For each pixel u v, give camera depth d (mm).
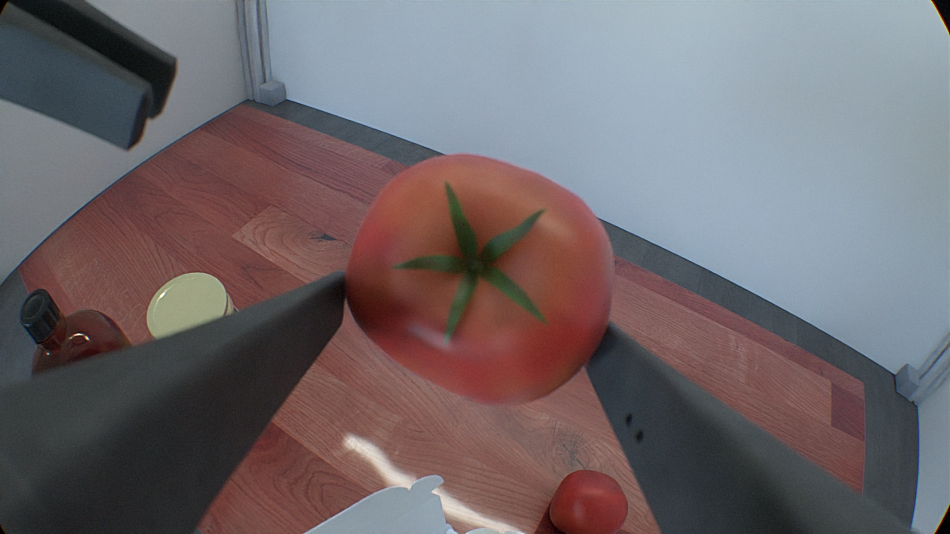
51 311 194
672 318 525
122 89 56
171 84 69
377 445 384
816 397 455
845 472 377
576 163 607
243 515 317
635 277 567
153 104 70
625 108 522
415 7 566
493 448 395
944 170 299
